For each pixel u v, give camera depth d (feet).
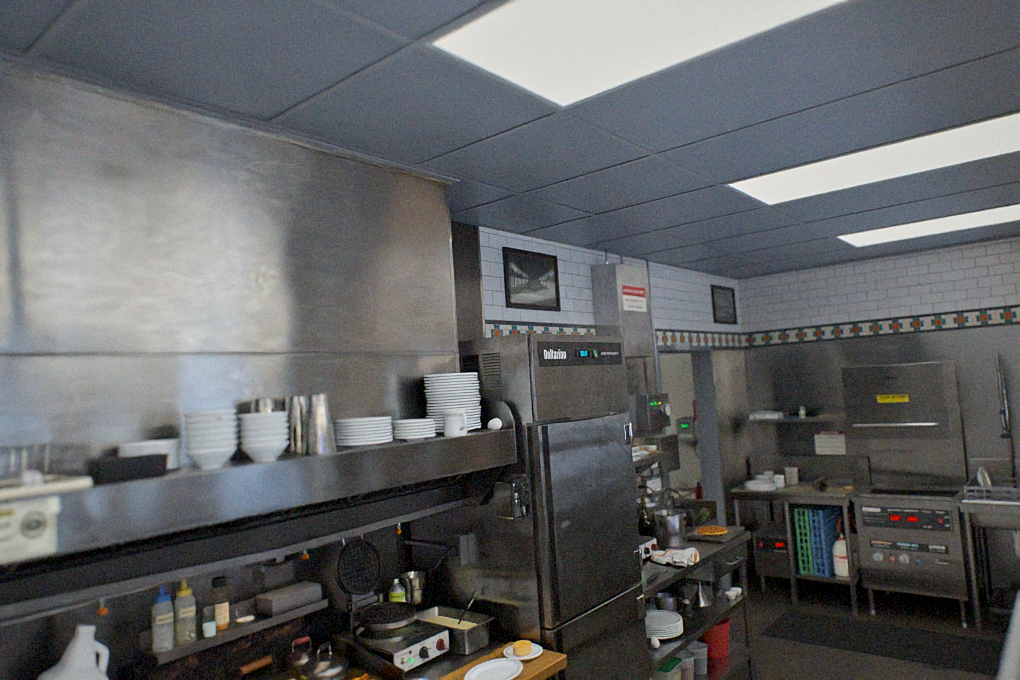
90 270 5.830
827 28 5.840
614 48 5.949
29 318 5.445
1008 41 6.302
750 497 18.302
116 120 6.121
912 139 8.870
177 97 6.289
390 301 8.378
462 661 8.133
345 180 8.026
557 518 8.724
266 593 7.944
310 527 7.330
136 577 5.975
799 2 5.401
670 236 13.972
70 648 6.179
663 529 13.011
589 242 14.104
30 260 5.490
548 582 8.462
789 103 7.428
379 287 8.264
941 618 16.163
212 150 6.776
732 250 16.120
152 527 5.251
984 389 17.173
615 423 10.022
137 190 6.201
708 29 5.729
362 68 6.000
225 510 5.705
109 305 5.916
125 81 5.949
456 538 9.235
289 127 7.180
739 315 21.064
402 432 7.540
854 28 5.871
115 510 5.065
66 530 4.812
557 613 8.626
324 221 7.737
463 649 8.299
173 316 6.340
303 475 6.302
